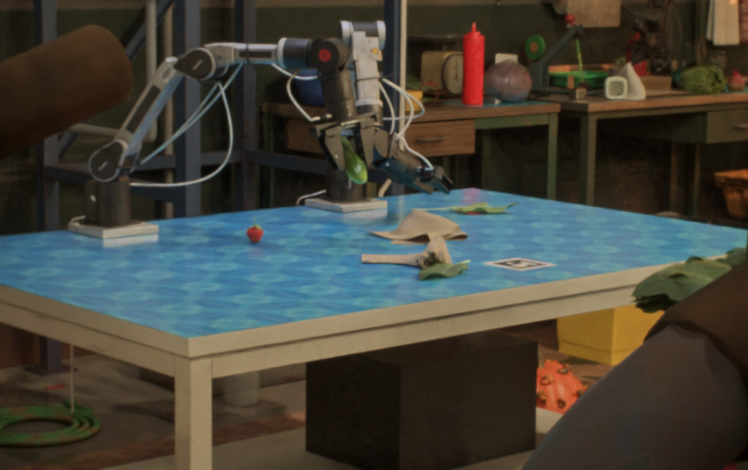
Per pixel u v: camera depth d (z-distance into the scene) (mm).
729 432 319
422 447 3698
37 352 5686
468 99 6163
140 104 3563
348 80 3471
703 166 7722
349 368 3751
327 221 3831
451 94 6432
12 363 5633
